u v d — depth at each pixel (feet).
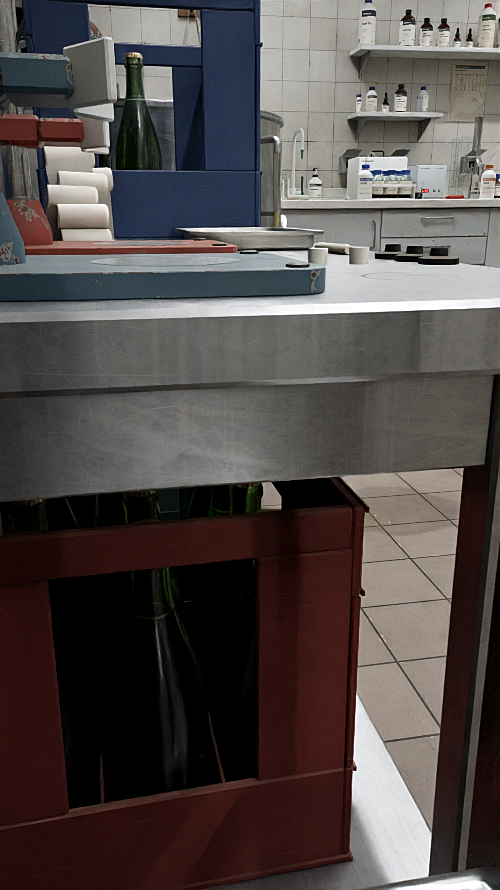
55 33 3.148
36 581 1.634
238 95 3.360
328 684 1.887
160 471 1.352
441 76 13.740
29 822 1.823
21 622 1.651
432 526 6.656
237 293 1.268
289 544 1.736
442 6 13.375
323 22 13.065
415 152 14.072
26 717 1.728
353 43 13.266
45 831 1.837
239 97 3.364
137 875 1.942
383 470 1.442
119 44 4.377
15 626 1.651
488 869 0.957
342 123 13.646
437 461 1.460
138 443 1.327
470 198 12.960
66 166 2.763
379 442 1.421
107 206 2.917
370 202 11.972
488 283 1.473
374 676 4.512
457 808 1.737
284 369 1.173
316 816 2.013
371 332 1.183
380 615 5.190
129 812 1.875
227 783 1.933
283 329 1.152
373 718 4.142
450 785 1.765
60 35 3.154
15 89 1.272
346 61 13.334
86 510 3.979
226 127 3.392
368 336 1.184
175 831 1.925
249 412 1.350
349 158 13.694
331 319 1.163
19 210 2.186
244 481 1.391
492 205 12.390
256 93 3.374
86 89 1.287
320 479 1.991
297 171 13.750
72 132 2.131
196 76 4.515
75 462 1.315
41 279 1.199
